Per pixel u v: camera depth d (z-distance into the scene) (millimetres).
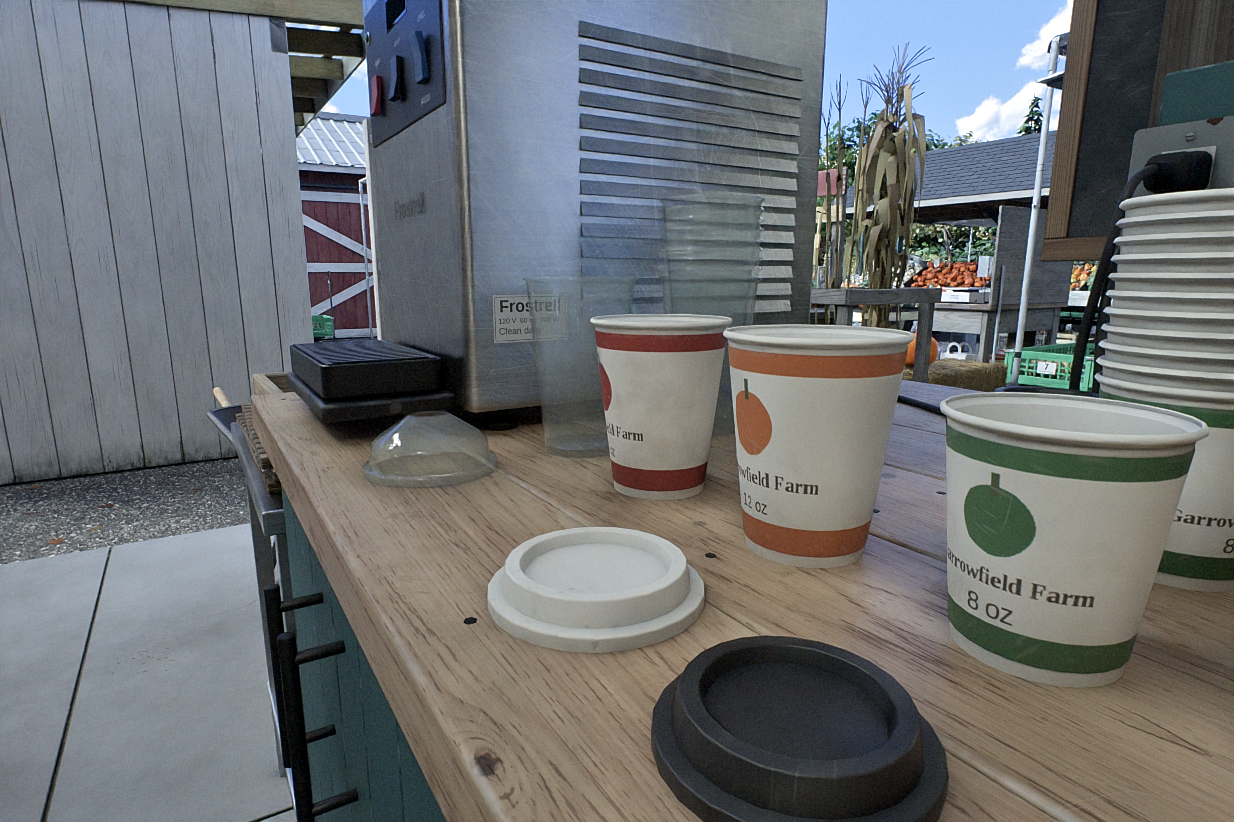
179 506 3222
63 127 3395
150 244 3660
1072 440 209
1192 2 962
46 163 3385
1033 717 218
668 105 630
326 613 583
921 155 3273
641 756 200
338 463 509
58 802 1416
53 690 1796
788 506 322
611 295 630
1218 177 505
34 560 2609
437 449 549
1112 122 1147
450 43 527
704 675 213
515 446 559
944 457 526
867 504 326
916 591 304
